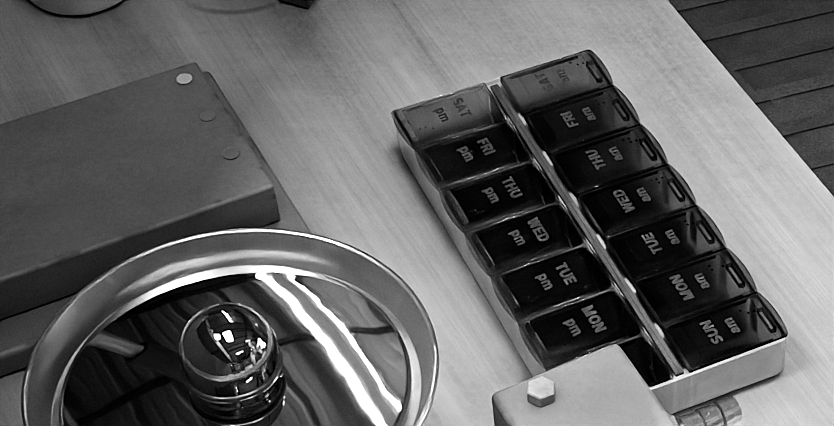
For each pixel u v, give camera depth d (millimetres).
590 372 901
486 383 997
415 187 1080
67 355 824
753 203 1074
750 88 2469
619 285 1000
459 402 989
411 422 807
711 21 2550
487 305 1028
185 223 1014
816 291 1036
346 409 800
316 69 1136
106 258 1005
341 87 1127
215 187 1024
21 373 999
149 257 844
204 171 1031
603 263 1010
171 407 797
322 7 1168
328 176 1084
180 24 1157
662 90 1128
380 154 1095
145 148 1040
